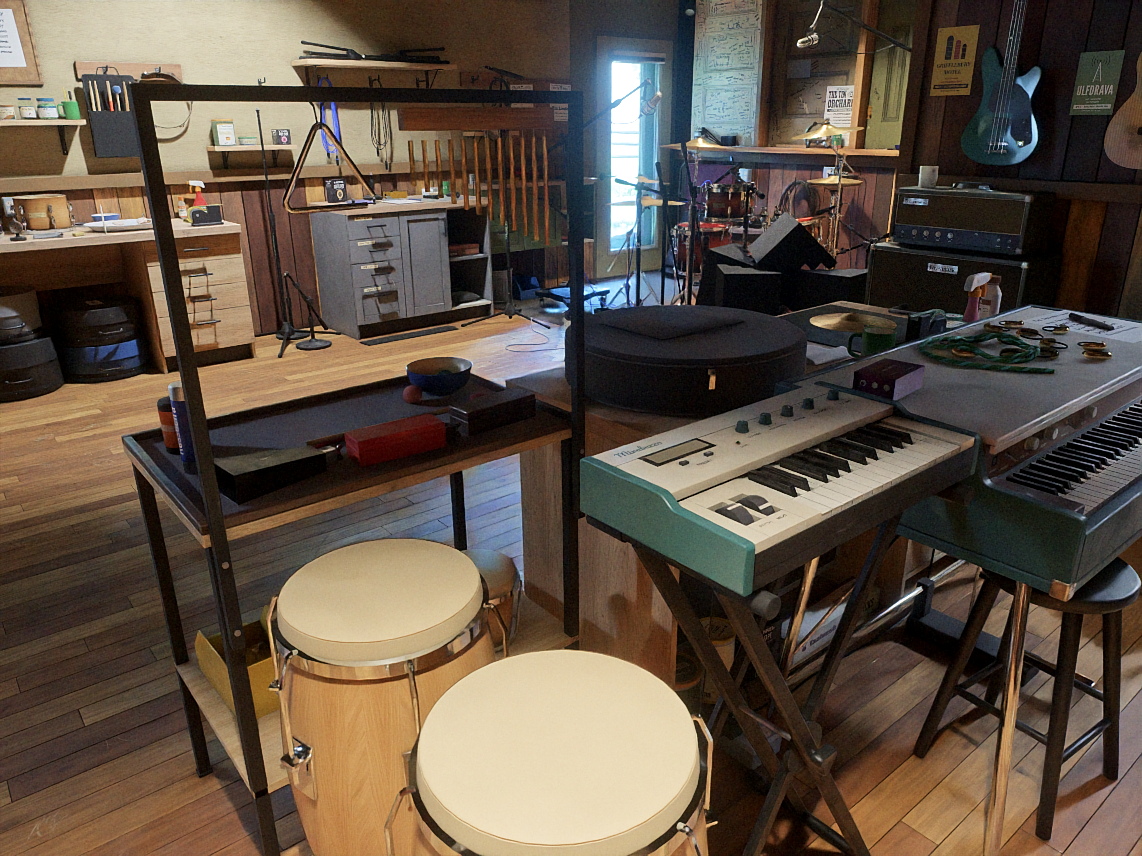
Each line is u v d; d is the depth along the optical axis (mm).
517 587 1774
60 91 4634
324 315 5902
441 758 863
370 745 1096
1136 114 3281
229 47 5116
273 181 5493
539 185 6529
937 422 1318
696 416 1759
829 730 1977
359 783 1112
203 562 2762
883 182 6200
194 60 5014
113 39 4726
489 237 6000
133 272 4866
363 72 5684
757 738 1500
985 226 3638
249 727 1376
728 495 1079
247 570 2710
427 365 1909
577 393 1612
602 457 1163
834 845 1653
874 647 2285
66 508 3160
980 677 1908
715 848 1660
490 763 855
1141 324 2123
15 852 1666
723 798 1782
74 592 2592
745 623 1088
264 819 1443
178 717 2041
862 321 2495
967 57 3892
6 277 4668
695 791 854
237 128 5268
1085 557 1335
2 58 4421
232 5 5066
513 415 1663
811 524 1025
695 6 7264
